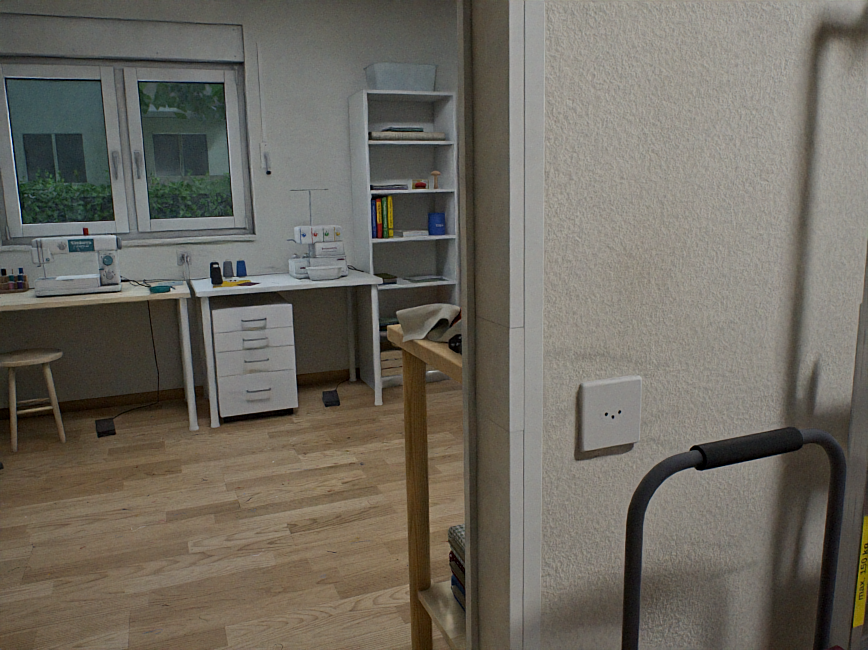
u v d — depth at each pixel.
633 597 0.741
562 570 0.861
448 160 4.362
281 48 4.157
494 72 0.751
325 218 4.422
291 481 3.005
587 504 0.859
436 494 2.844
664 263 0.841
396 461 3.202
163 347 4.194
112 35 3.844
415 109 4.478
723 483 0.937
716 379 0.902
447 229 4.475
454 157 4.276
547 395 0.811
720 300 0.882
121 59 3.959
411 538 1.747
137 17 3.854
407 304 4.679
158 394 4.173
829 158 0.911
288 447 3.409
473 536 0.905
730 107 0.839
